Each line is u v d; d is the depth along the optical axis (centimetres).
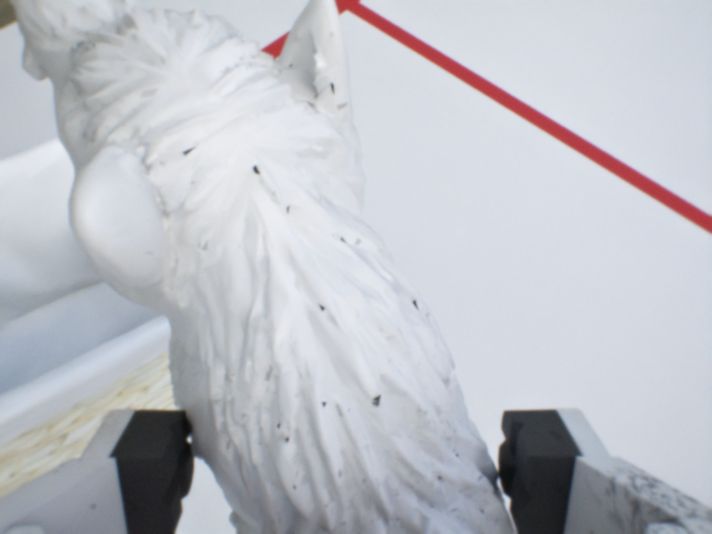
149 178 8.7
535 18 71.0
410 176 57.5
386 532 9.8
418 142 59.7
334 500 9.2
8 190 37.5
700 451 46.1
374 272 9.4
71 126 9.5
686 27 72.4
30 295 42.8
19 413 29.8
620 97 65.3
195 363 10.8
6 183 37.2
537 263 53.6
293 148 9.1
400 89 63.3
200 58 8.8
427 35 67.9
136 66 8.8
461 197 56.7
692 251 55.6
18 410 29.7
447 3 71.1
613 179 59.3
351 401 8.8
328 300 8.8
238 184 8.7
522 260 53.6
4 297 41.8
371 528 9.5
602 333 50.6
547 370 48.5
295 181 9.1
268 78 9.1
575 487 10.6
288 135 9.0
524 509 10.9
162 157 8.5
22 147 55.6
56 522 9.6
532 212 56.4
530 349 49.3
